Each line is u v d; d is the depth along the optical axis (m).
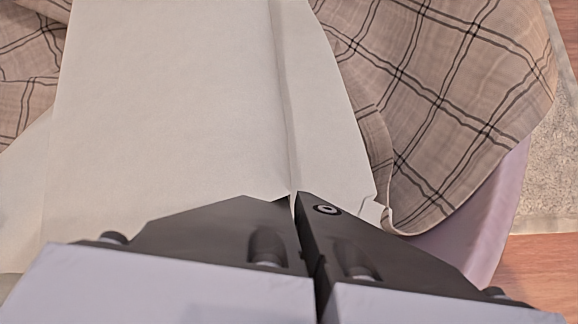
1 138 0.210
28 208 0.146
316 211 0.113
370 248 0.092
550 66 0.175
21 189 0.150
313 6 0.246
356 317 0.063
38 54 0.229
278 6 0.229
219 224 0.089
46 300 0.055
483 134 0.164
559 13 0.340
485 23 0.174
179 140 0.132
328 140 0.177
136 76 0.155
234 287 0.063
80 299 0.056
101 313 0.055
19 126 0.210
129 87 0.154
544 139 0.296
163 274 0.062
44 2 0.205
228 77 0.144
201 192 0.119
